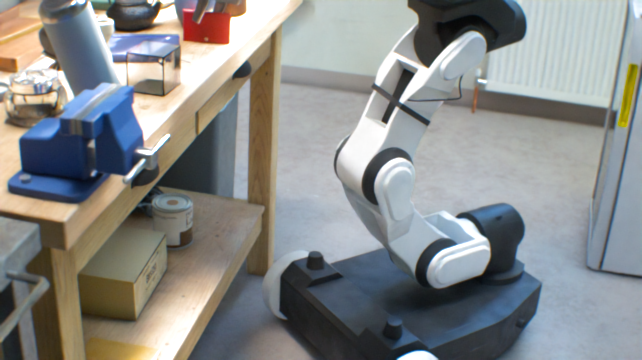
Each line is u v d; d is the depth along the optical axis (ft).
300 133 12.248
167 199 7.767
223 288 7.606
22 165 4.172
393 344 6.875
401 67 6.887
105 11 6.909
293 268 7.852
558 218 10.425
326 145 11.934
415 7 6.687
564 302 8.793
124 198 5.034
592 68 12.527
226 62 5.986
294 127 12.425
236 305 8.457
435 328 7.338
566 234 10.079
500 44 6.958
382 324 7.110
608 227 9.166
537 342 8.158
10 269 3.508
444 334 7.266
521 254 9.619
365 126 6.843
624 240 9.106
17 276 3.466
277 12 7.155
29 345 3.906
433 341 7.172
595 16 12.214
